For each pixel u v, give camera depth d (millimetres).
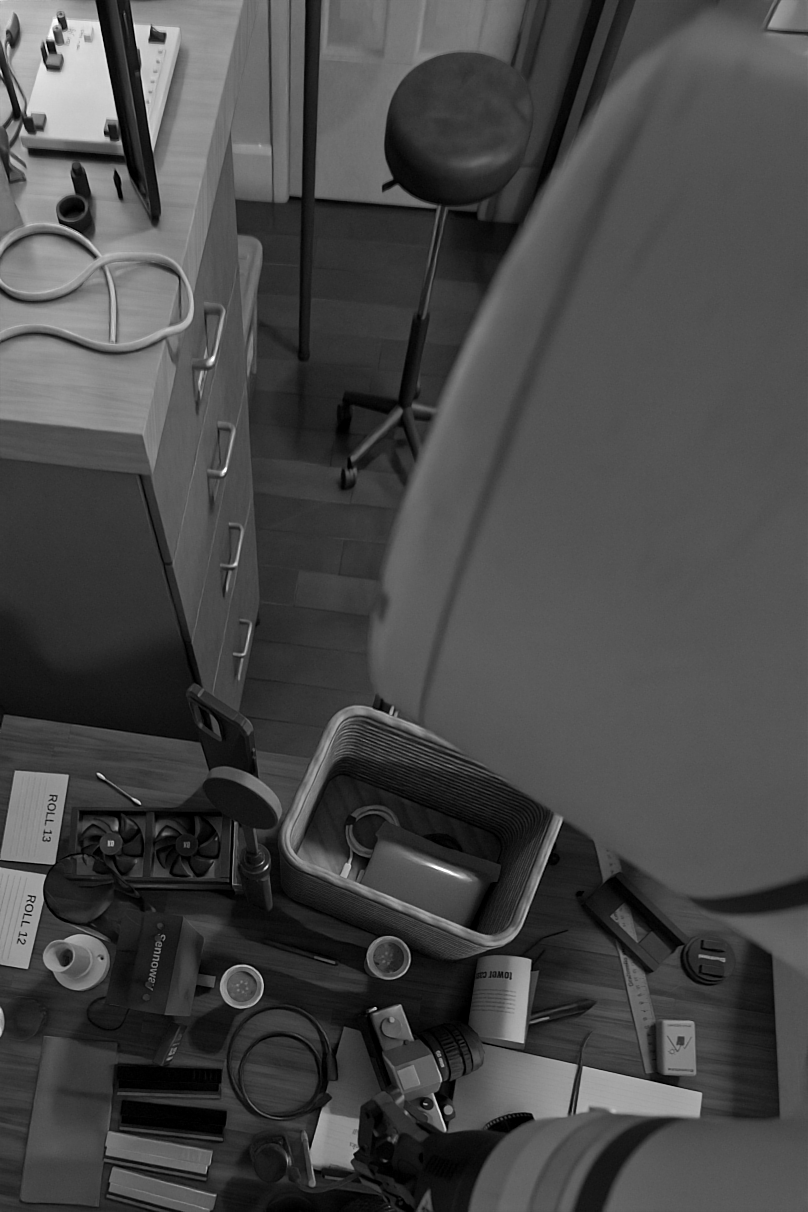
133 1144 509
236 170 1553
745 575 68
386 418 1366
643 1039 512
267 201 1602
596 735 93
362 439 1482
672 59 59
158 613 734
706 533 68
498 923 447
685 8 1216
